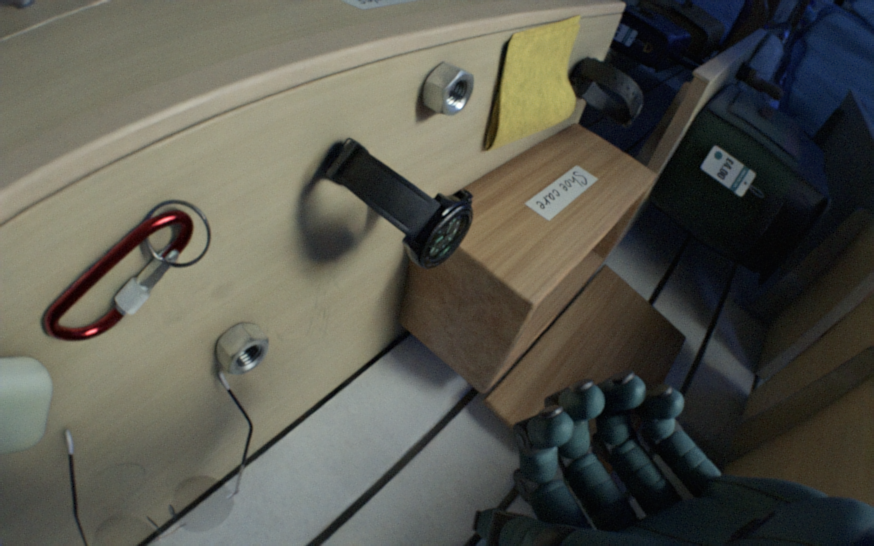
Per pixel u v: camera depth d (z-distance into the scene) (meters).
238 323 0.251
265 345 0.258
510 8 0.279
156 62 0.168
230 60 0.168
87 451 0.195
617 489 0.166
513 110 0.329
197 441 0.288
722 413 0.502
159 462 0.261
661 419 0.156
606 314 0.527
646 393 0.169
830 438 0.288
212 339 0.240
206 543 0.316
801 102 1.058
